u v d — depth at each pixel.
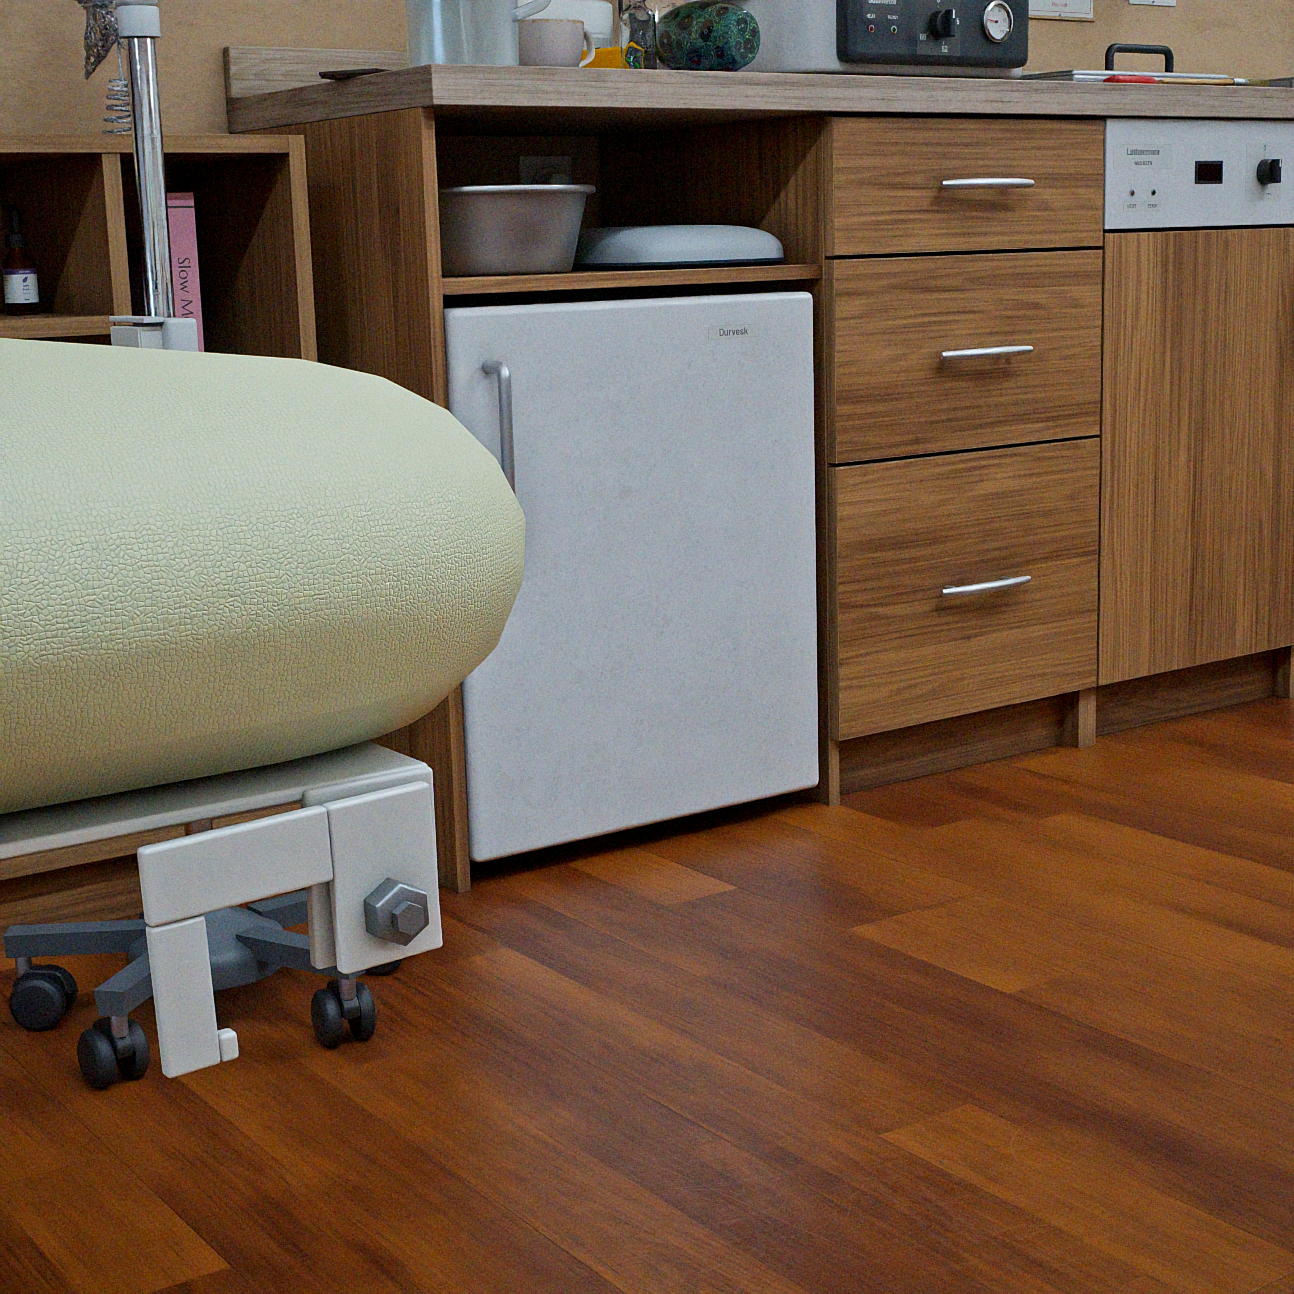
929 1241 1.402
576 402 2.166
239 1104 1.659
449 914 2.116
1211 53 3.358
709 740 2.336
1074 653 2.661
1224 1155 1.518
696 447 2.266
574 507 2.184
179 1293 1.361
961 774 2.602
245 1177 1.528
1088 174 2.551
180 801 0.412
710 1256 1.390
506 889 2.192
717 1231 1.424
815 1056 1.723
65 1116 1.646
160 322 1.706
